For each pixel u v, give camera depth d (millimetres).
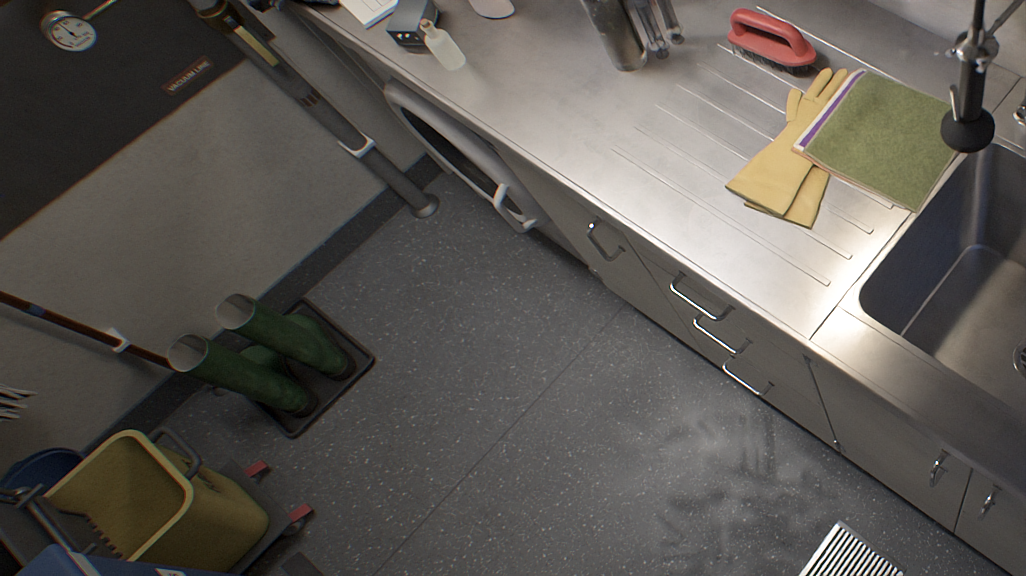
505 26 1377
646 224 1182
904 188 1184
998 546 1508
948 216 1296
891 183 1189
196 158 1780
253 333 1773
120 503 1707
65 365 1778
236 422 2027
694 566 1823
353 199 2162
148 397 1967
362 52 1385
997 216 1385
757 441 1950
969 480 1253
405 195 2210
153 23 1580
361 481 1944
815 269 1136
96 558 1386
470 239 2247
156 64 1621
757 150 1235
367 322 2142
